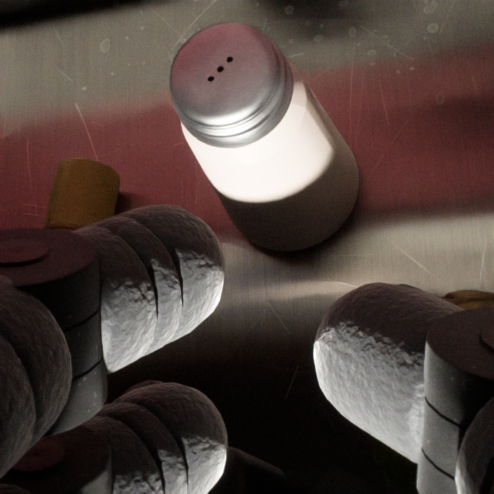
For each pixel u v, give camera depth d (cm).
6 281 12.3
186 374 41.6
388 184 41.7
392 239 41.0
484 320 14.5
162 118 45.5
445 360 13.4
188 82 32.9
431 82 42.6
